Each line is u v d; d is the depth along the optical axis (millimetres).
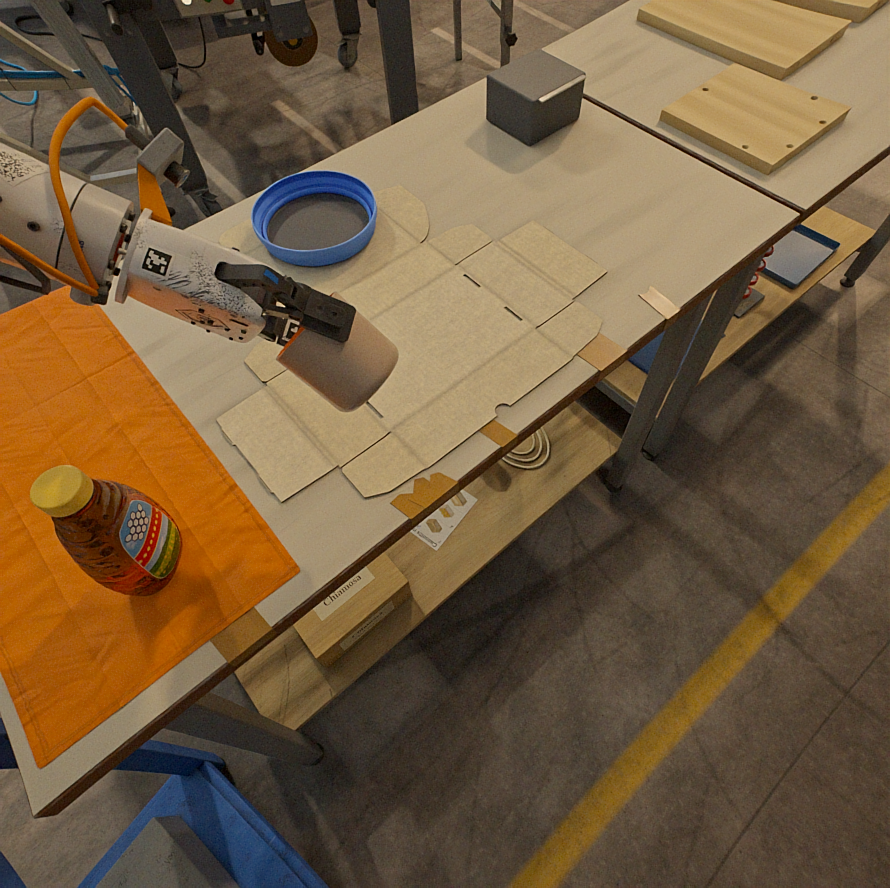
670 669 1388
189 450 703
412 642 1435
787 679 1371
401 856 1219
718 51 1117
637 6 1227
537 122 969
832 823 1240
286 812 1264
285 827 1251
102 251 426
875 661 1389
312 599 612
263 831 1134
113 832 1266
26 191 407
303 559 628
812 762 1289
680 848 1216
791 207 906
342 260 859
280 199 922
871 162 950
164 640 588
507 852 1217
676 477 1648
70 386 757
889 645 1407
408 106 2191
